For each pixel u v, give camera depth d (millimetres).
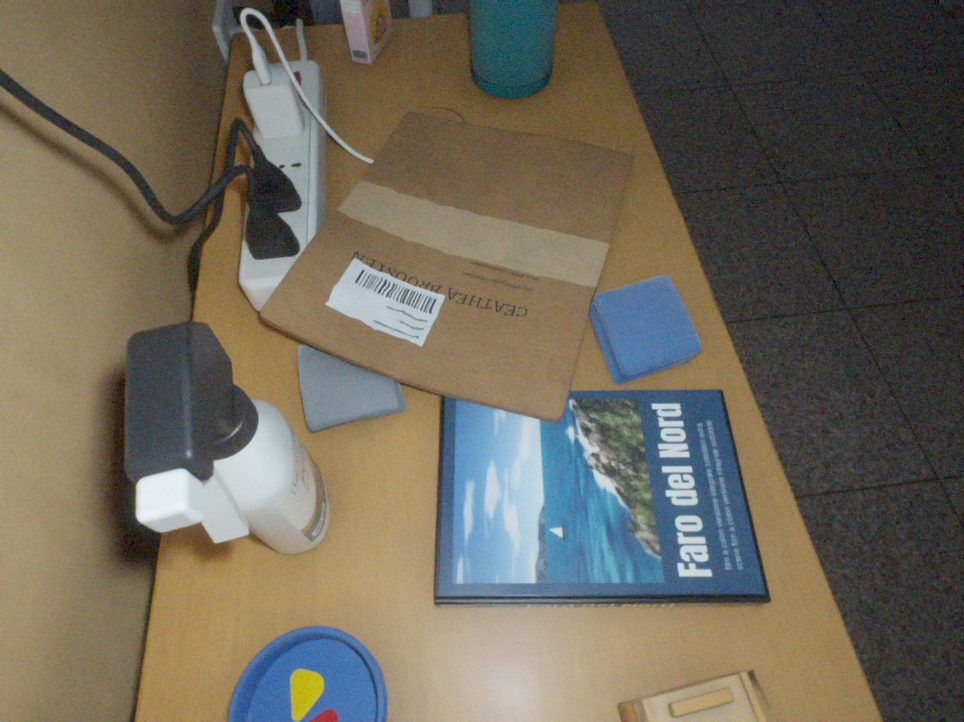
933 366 1002
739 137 1292
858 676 334
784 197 1201
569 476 381
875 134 1290
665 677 336
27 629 322
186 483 204
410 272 467
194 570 369
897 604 817
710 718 288
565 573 351
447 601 345
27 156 366
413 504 388
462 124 565
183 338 228
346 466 401
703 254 1131
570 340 434
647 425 398
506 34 533
